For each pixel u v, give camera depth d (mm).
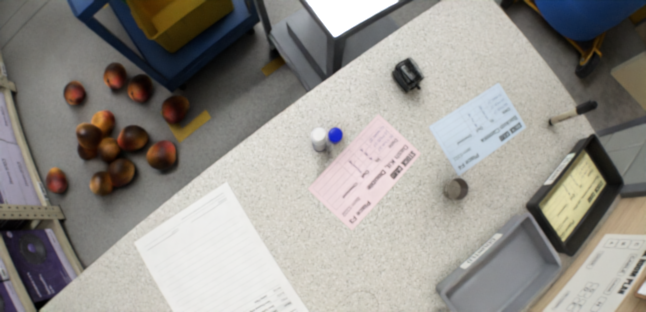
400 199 571
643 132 746
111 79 1447
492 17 632
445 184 559
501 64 615
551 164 583
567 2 1326
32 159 1488
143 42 1384
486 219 566
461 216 567
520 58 618
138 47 1379
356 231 561
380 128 590
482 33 625
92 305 528
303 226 562
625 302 355
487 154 585
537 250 552
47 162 1487
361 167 579
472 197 572
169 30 1214
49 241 1263
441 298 543
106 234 1434
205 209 564
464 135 590
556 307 480
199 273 545
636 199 520
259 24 1613
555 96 606
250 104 1545
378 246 558
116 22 1620
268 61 1581
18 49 1601
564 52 1620
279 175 575
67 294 529
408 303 541
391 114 595
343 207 567
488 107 599
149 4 1327
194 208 564
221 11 1352
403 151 584
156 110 1537
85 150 1391
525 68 615
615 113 1567
